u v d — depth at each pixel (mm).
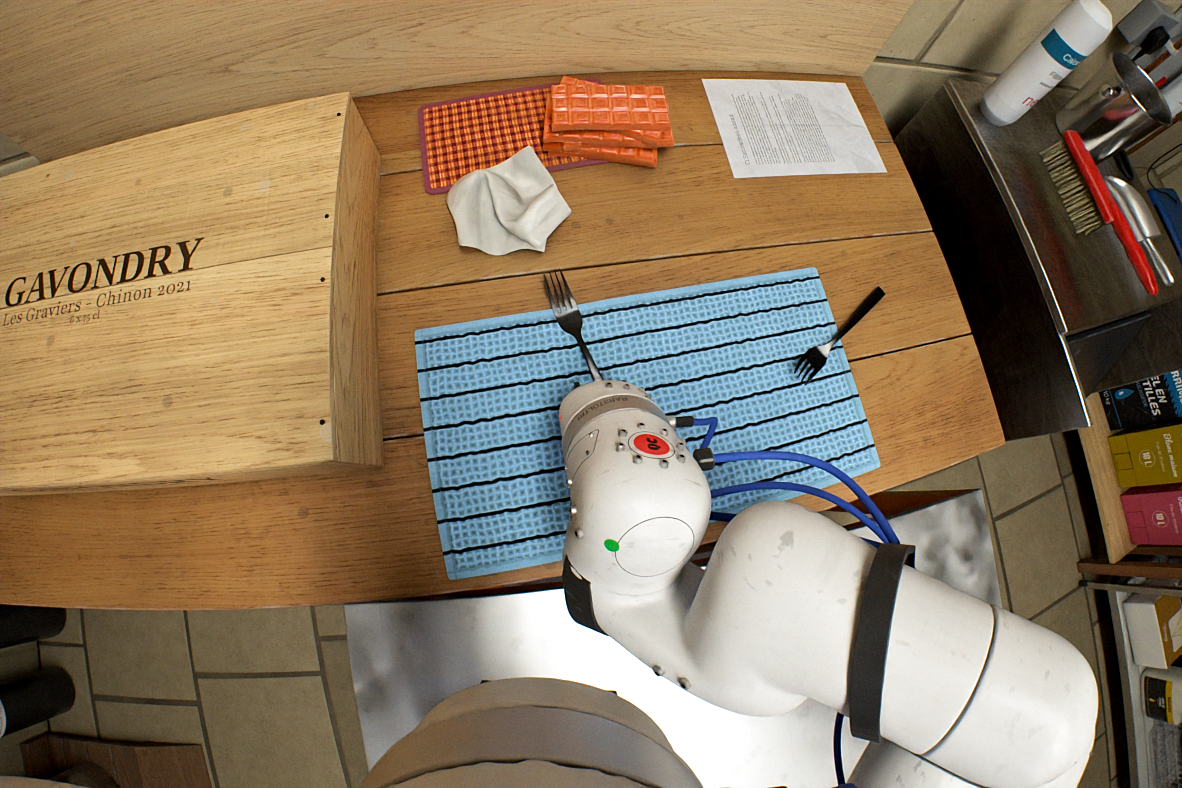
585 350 473
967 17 624
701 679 214
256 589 353
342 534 388
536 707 77
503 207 492
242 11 382
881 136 665
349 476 407
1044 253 580
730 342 513
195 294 330
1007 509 1402
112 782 646
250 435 306
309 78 494
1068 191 641
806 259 567
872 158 645
